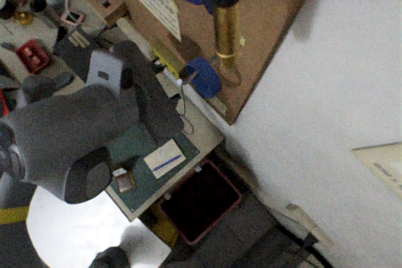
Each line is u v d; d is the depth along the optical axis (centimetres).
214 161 179.1
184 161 90.2
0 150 24.2
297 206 77.3
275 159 59.3
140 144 92.4
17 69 101.8
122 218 106.7
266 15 21.5
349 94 22.8
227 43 14.0
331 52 20.8
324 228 70.9
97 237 106.0
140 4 49.5
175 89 95.7
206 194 121.5
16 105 57.0
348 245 63.1
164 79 96.7
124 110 32.5
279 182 74.4
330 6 17.8
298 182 57.8
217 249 168.3
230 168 164.3
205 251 168.6
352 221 47.5
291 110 34.3
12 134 22.8
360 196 36.6
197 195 122.6
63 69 100.4
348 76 21.3
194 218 120.8
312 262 108.8
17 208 36.8
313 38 21.3
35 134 23.5
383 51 17.0
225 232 169.9
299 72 26.5
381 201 32.6
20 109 25.0
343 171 35.2
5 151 23.3
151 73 41.9
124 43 38.7
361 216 42.0
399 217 31.9
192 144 91.1
